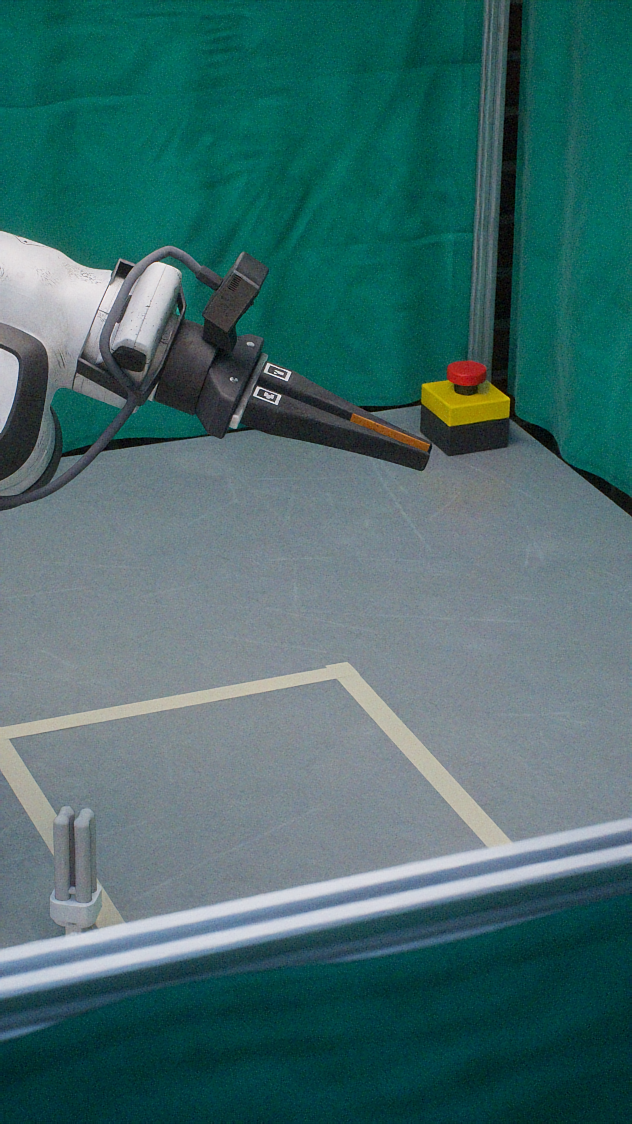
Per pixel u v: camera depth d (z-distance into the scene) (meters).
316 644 2.450
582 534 2.666
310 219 2.835
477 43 2.815
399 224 2.865
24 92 2.649
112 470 2.782
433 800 2.211
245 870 2.112
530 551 2.630
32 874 2.101
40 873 2.103
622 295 2.697
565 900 0.767
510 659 2.431
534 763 2.267
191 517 2.685
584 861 0.762
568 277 2.779
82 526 2.662
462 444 2.829
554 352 2.855
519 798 2.216
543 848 0.768
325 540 2.643
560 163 2.782
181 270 2.784
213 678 2.389
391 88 2.802
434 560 2.608
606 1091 0.773
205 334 1.942
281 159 2.790
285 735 2.301
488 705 2.354
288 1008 0.718
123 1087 0.710
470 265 2.918
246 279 1.911
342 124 2.800
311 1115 0.735
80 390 1.955
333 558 2.608
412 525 2.677
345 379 2.927
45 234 2.714
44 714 2.326
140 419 2.850
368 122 2.809
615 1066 0.770
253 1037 0.720
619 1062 0.770
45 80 2.653
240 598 2.529
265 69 2.742
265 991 0.714
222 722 2.319
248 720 2.323
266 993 0.714
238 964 0.726
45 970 0.710
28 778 2.230
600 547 2.640
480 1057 0.745
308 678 2.391
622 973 0.757
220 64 2.718
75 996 0.710
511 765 2.263
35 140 2.671
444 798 2.214
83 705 2.341
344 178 2.826
